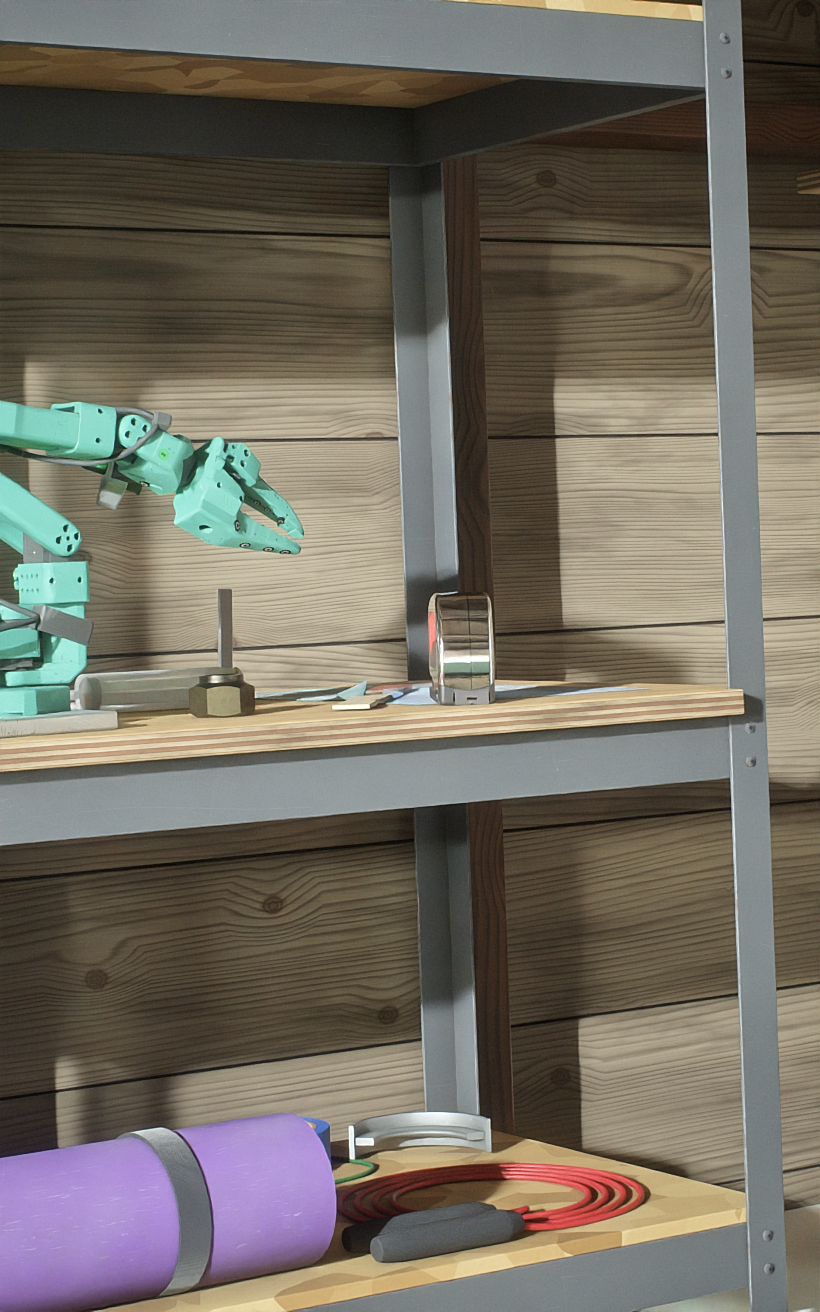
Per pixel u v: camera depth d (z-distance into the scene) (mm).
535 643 2841
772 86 2995
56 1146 2572
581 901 2872
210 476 2114
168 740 1987
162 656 2625
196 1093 2646
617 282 2892
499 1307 2162
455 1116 2547
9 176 2543
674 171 2928
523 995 2836
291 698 2372
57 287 2568
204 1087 2650
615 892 2894
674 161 2928
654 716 2206
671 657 2929
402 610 2760
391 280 2752
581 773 2199
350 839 2731
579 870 2870
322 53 2076
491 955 2708
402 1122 2553
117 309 2600
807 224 3020
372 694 2296
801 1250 2645
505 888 2824
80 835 1978
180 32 2015
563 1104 2862
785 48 3003
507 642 2824
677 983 2935
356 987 2735
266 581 2682
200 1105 2648
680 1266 2251
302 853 2704
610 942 2891
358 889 2736
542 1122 2848
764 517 2992
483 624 2173
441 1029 2671
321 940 2715
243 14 2042
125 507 2605
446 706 2164
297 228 2697
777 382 3000
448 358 2632
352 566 2731
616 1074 2896
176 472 2100
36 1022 2561
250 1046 2675
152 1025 2622
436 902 2667
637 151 2904
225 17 2034
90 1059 2589
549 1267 2185
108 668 2597
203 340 2646
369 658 2741
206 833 2650
